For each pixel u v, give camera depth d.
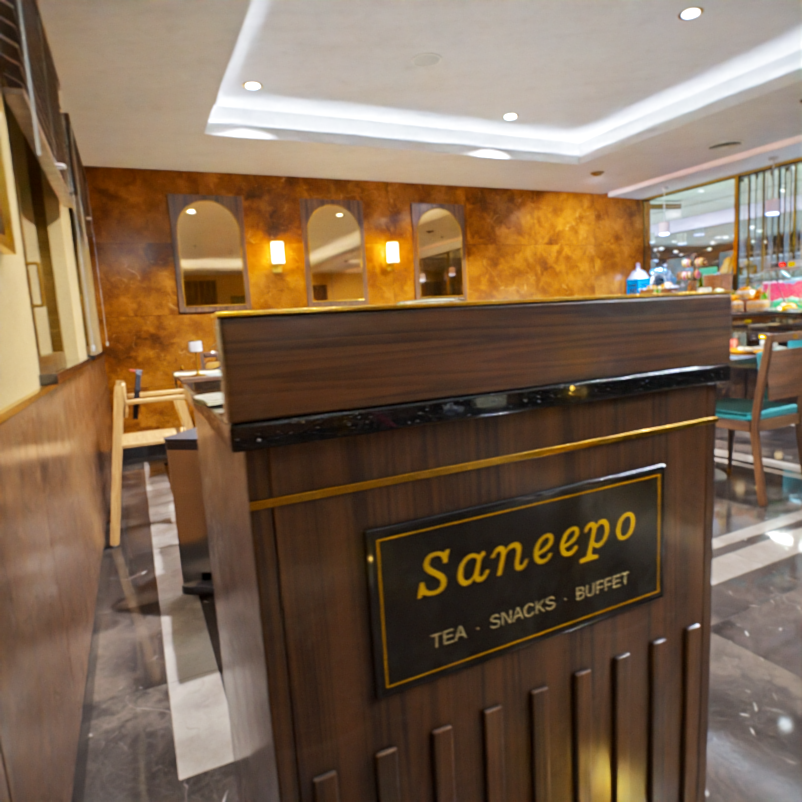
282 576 0.524
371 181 5.576
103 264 4.658
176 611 2.151
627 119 4.903
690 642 0.777
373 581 0.558
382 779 0.584
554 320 0.614
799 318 4.839
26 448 1.169
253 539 0.510
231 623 0.757
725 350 0.740
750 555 2.340
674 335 0.696
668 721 0.786
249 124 4.208
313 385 0.506
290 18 2.989
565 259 6.695
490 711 0.638
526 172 5.599
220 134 4.019
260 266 5.202
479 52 3.505
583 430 0.664
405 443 0.565
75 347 2.684
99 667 1.807
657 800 0.782
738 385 5.407
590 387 0.646
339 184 5.442
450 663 0.607
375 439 0.550
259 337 0.481
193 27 2.570
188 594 2.283
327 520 0.537
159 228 4.810
